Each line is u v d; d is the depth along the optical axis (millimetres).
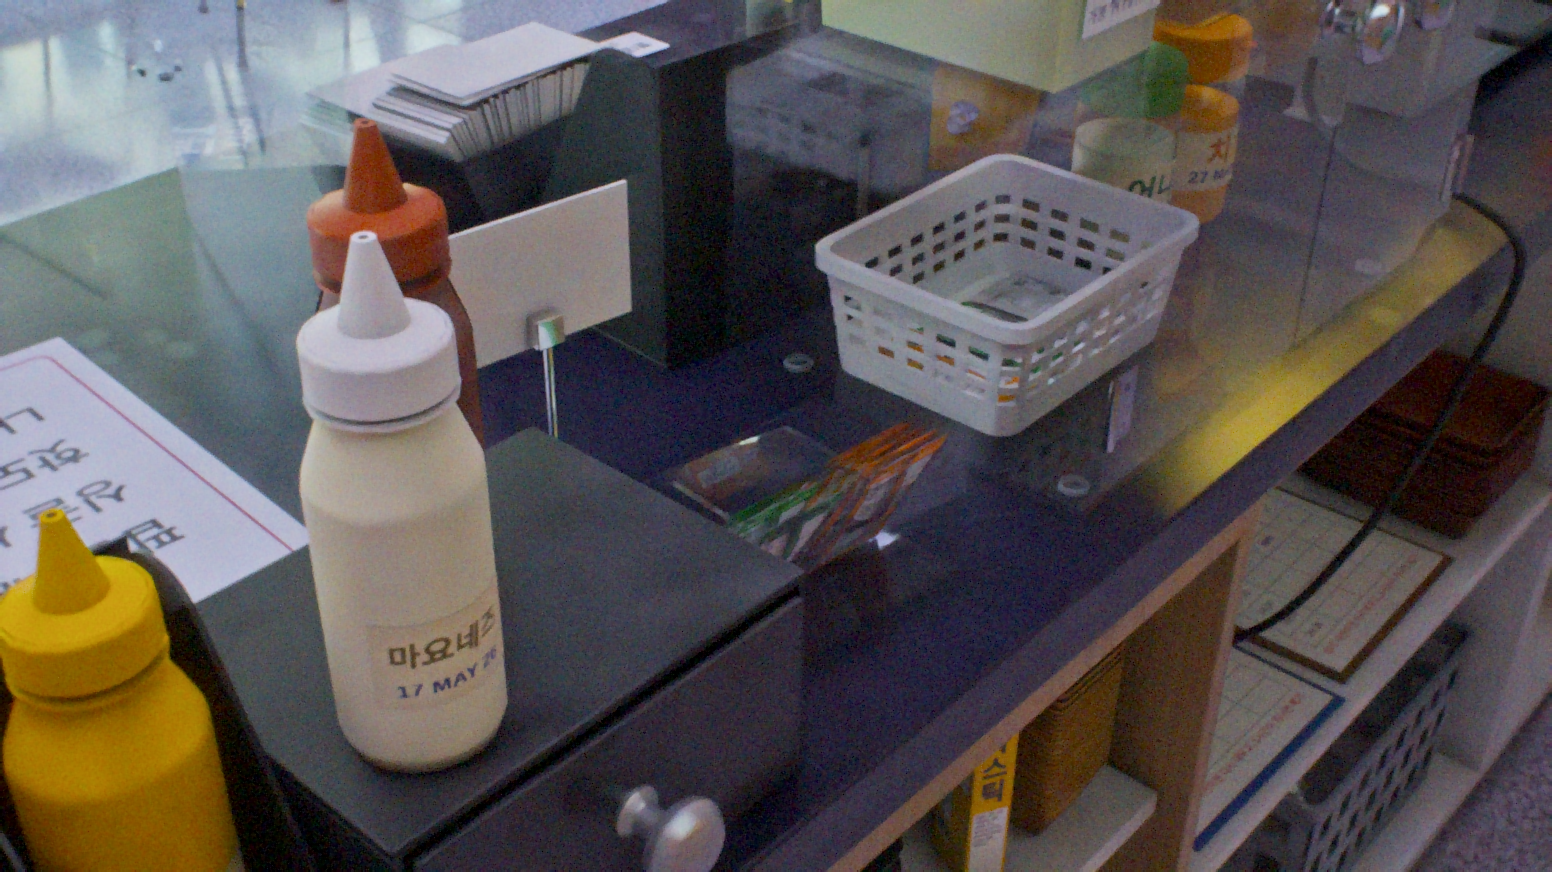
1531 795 1963
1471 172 1196
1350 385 969
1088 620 807
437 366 482
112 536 817
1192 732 1101
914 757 720
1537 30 1252
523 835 559
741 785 653
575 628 610
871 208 1004
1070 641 800
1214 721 1102
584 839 587
